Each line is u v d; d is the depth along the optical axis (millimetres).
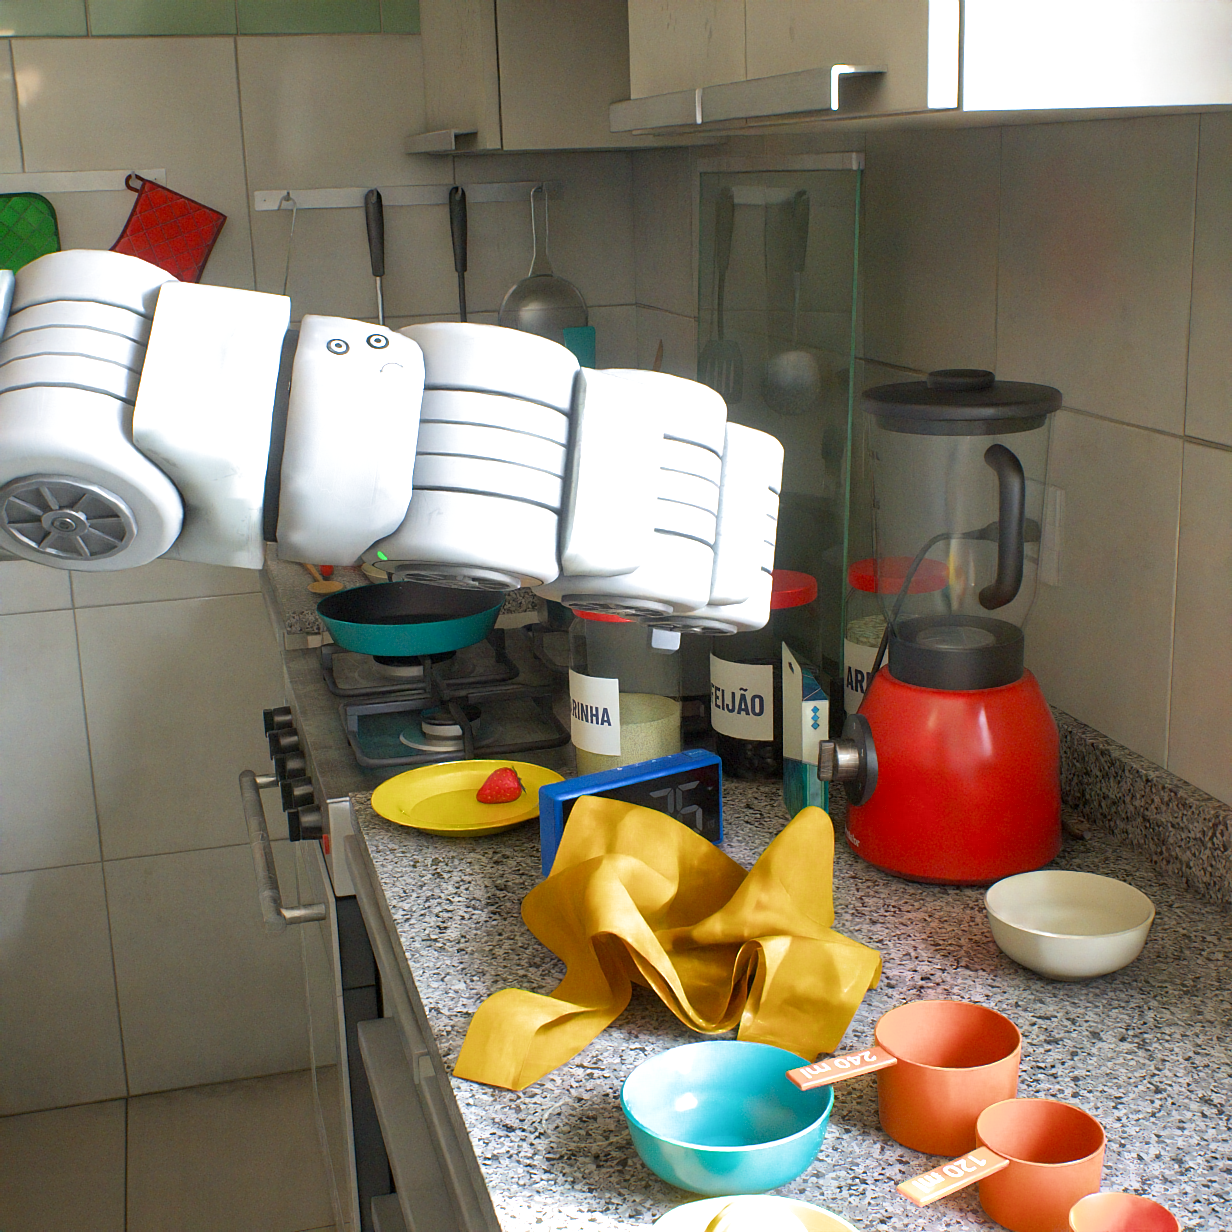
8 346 620
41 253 2440
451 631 1953
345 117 2534
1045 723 1324
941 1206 923
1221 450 1250
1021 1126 944
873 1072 1061
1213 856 1272
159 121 2470
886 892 1320
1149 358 1328
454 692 1916
